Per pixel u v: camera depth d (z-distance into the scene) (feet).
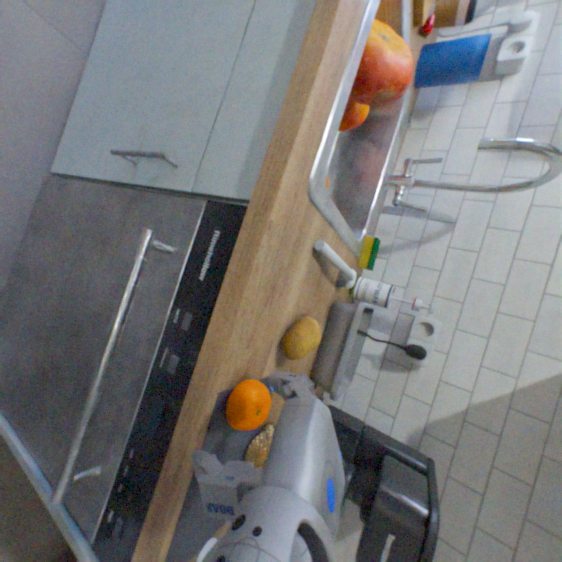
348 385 2.529
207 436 1.170
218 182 1.411
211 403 1.136
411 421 2.463
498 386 2.227
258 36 1.459
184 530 1.214
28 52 2.469
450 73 2.457
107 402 1.554
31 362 2.029
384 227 2.867
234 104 1.456
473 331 2.364
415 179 2.555
